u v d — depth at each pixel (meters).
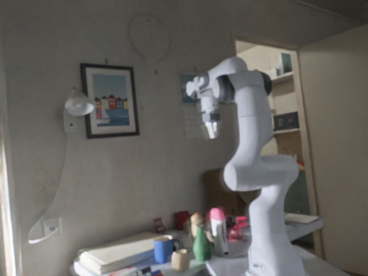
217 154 2.134
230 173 1.002
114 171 1.677
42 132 1.480
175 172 1.912
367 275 2.513
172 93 1.958
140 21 1.869
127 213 1.698
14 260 1.350
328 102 2.676
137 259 1.339
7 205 1.383
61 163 1.518
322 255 2.841
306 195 3.240
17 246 1.362
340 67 2.579
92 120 1.615
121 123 1.712
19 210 1.391
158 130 1.869
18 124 1.423
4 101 1.388
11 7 1.454
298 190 3.312
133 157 1.753
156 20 1.940
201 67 2.126
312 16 3.066
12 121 1.409
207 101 1.570
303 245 3.339
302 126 2.943
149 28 1.903
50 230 1.452
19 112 1.430
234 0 2.397
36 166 1.450
